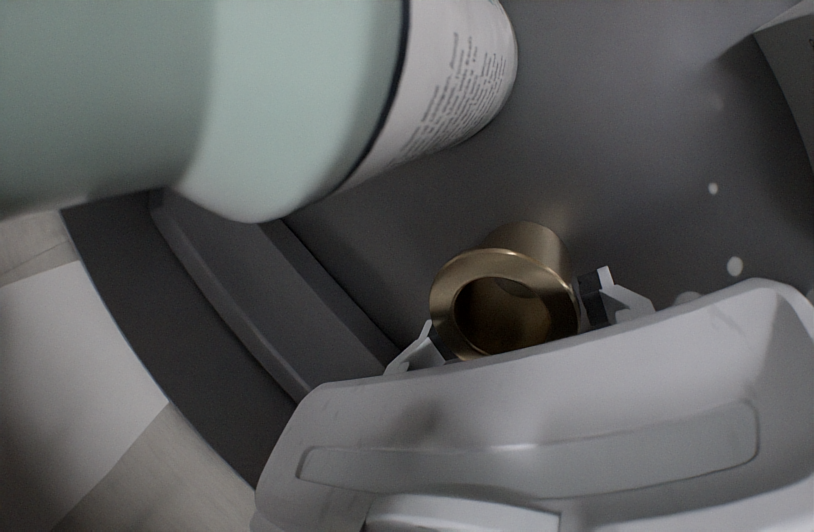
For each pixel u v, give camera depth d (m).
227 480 0.267
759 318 0.056
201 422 0.274
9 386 0.166
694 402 0.055
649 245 0.135
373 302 0.241
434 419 0.099
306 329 0.296
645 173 0.123
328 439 0.115
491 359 0.110
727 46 0.081
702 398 0.054
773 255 0.102
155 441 0.245
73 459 0.181
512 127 0.144
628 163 0.125
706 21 0.081
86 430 0.204
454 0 0.062
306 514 0.085
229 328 0.348
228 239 0.299
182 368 0.291
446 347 0.161
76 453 0.186
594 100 0.121
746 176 0.098
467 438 0.086
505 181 0.158
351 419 0.120
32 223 0.246
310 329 0.293
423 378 0.120
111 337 0.267
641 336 0.079
